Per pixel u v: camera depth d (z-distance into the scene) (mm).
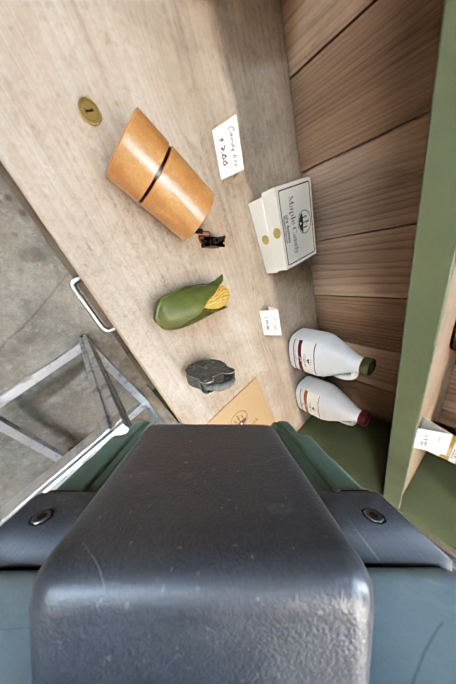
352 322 549
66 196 253
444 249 201
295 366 593
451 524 443
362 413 541
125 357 1217
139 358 354
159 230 320
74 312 1026
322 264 523
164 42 267
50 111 228
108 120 256
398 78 294
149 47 260
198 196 266
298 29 338
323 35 322
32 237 878
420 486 507
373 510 52
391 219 380
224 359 460
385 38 284
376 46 293
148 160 228
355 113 342
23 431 932
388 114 317
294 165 431
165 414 1470
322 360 509
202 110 311
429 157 178
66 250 266
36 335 967
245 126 353
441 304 225
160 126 287
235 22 306
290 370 613
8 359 934
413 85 288
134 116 212
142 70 262
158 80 273
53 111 230
